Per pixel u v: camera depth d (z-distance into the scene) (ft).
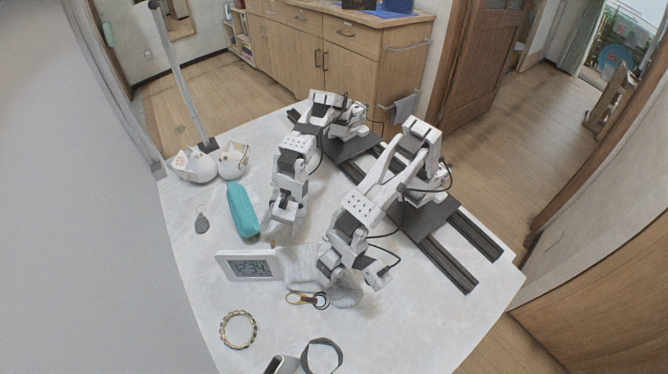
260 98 7.460
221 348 1.229
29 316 0.292
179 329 1.046
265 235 1.743
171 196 1.971
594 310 1.925
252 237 1.731
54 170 0.626
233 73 8.815
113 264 0.797
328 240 1.187
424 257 1.617
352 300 1.418
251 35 7.611
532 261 3.349
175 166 1.927
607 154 2.559
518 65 9.215
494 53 5.098
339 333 1.313
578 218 2.621
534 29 7.801
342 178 2.092
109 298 0.657
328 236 1.175
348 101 1.806
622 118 2.207
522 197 4.848
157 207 1.772
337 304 1.404
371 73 4.113
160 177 2.080
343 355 1.229
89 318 0.503
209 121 6.748
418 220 1.676
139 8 6.956
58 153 0.683
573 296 2.161
